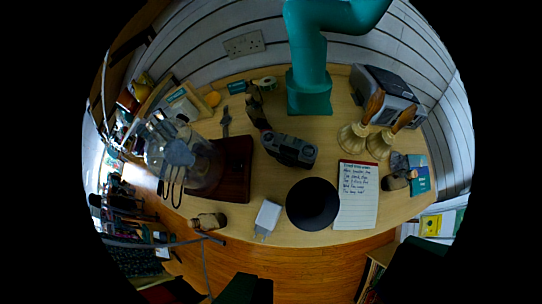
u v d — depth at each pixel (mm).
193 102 294
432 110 248
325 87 231
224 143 272
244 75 399
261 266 751
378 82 197
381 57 224
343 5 54
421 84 190
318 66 185
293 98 270
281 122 303
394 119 200
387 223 146
